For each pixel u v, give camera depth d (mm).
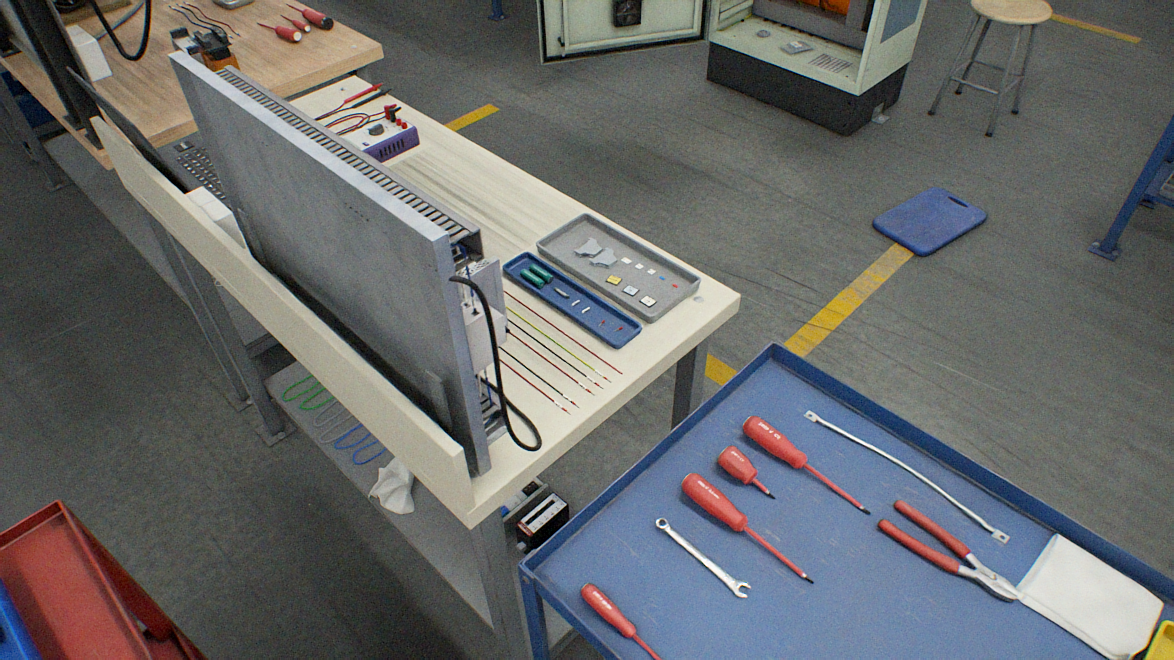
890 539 1009
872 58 3114
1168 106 3489
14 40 2057
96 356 2495
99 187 2869
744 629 928
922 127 3393
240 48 2049
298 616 1850
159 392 2377
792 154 3257
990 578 953
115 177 2915
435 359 968
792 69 3364
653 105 3582
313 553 1970
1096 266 2699
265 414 2174
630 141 3360
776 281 2680
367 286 1011
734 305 1305
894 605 944
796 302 2601
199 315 2080
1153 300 2568
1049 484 2064
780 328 2514
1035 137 3317
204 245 1341
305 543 1991
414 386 1091
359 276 1014
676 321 1260
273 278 1161
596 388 1161
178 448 2220
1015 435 2183
